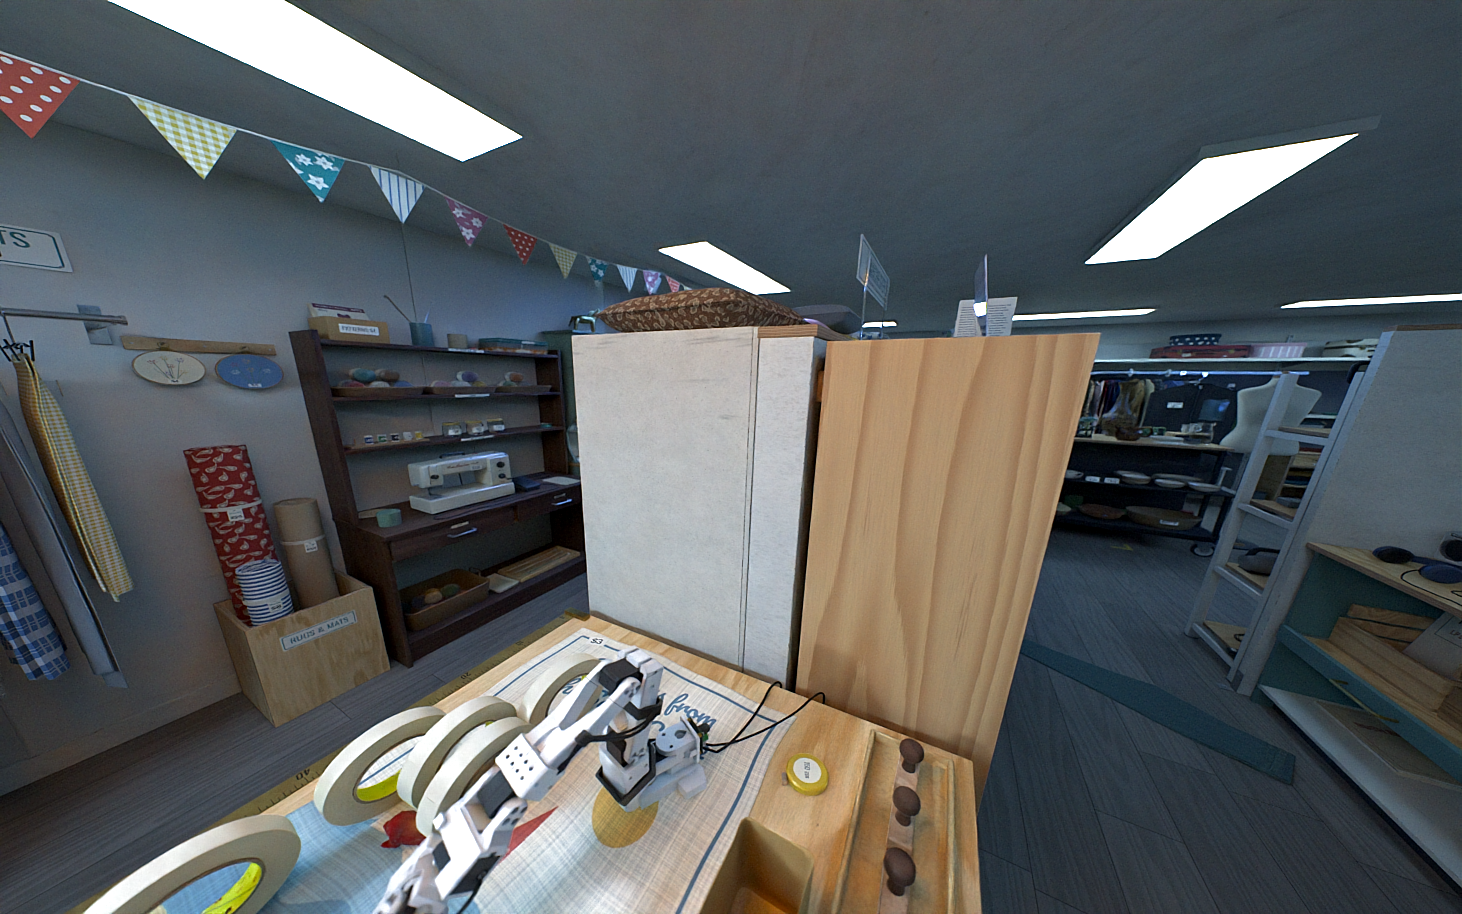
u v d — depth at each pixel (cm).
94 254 116.0
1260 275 241.9
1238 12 72.0
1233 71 85.5
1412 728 105.1
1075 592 236.1
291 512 148.4
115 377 121.8
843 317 130.2
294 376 155.0
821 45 80.3
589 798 49.0
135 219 120.8
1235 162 115.2
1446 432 124.6
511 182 138.8
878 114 100.8
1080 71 86.1
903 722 62.2
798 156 120.2
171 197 125.6
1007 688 54.1
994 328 92.3
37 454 113.0
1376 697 114.1
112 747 130.6
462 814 34.3
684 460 70.8
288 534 149.7
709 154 119.8
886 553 57.8
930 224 170.7
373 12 74.4
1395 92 90.9
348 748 44.7
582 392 78.8
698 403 67.0
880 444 54.9
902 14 73.3
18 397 109.5
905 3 71.1
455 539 174.2
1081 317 402.9
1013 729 142.1
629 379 72.7
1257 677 156.7
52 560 95.6
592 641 77.9
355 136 113.2
